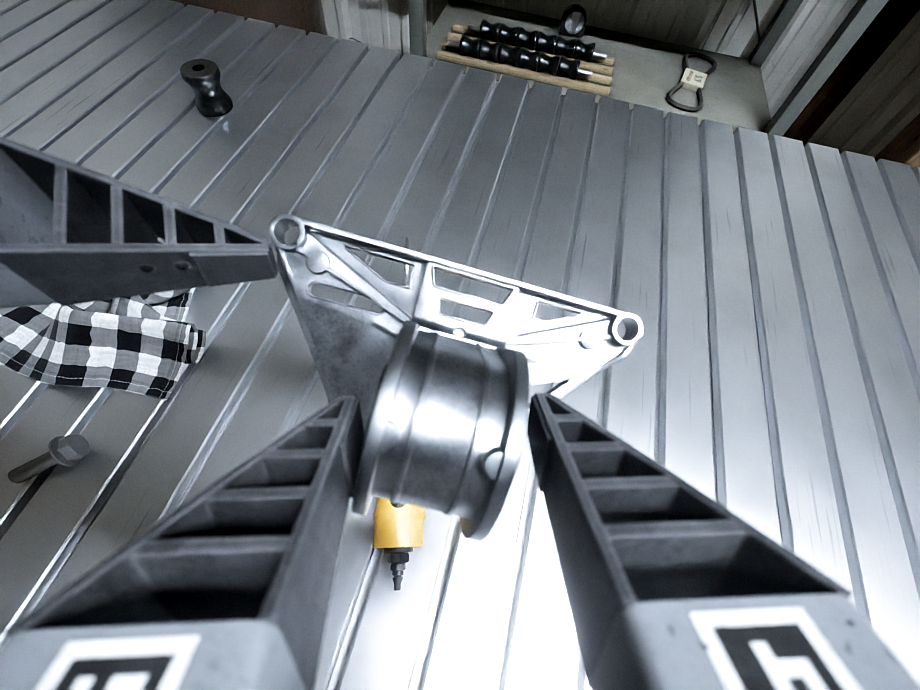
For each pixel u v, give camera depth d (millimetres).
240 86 610
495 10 1254
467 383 113
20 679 55
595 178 571
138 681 55
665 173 600
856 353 459
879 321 485
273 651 61
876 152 1364
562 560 97
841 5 1107
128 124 550
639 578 85
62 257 114
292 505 86
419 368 112
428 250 500
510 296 161
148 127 550
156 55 633
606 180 571
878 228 566
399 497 114
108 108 562
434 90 644
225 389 382
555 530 103
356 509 110
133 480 338
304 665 75
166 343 379
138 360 380
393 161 555
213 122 565
